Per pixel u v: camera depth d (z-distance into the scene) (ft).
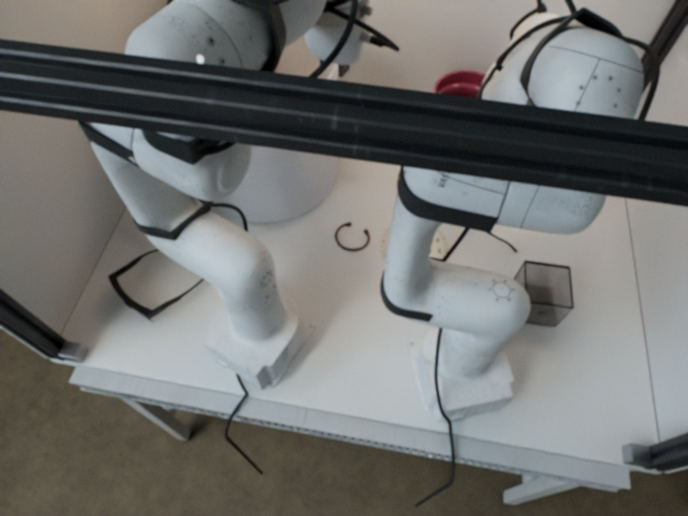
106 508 4.404
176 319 2.787
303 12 1.364
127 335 2.735
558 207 1.322
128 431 4.751
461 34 3.224
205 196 1.439
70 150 2.577
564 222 1.350
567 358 2.684
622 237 3.099
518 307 1.840
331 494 4.480
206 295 2.867
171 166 1.362
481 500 4.462
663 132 0.806
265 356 2.420
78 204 2.712
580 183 0.843
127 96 0.861
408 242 1.563
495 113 0.829
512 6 3.008
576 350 2.708
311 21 1.422
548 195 1.312
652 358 2.644
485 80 1.858
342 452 4.668
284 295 2.594
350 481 4.537
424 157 0.860
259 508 4.416
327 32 1.742
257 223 3.134
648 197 0.842
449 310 1.859
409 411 2.531
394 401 2.557
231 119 0.895
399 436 2.476
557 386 2.604
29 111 0.942
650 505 4.446
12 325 2.238
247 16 1.233
